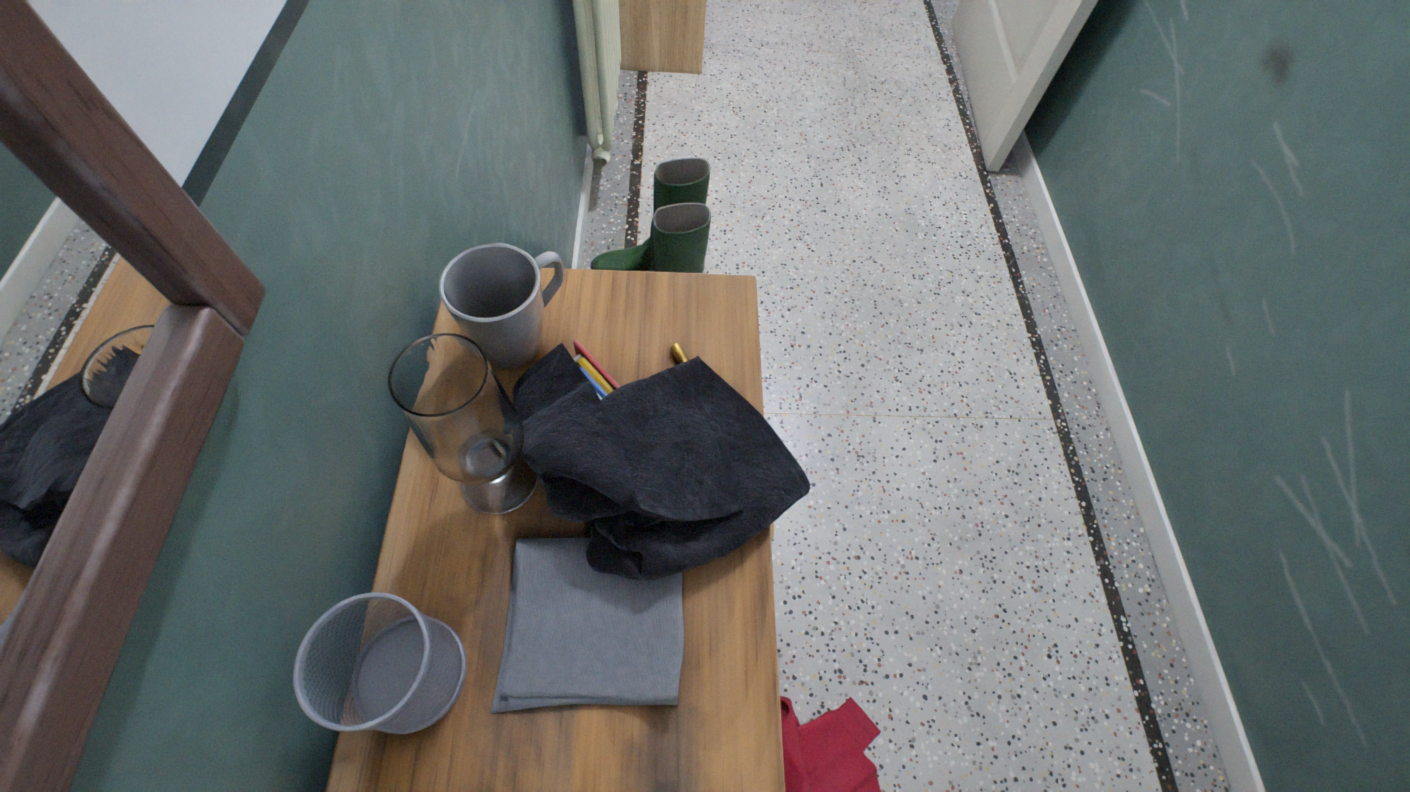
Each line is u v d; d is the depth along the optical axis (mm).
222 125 352
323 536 473
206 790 351
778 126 2093
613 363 633
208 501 350
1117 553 1458
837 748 1213
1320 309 1102
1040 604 1387
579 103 1625
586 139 1865
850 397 1609
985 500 1499
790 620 1334
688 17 2020
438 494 555
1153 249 1501
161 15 307
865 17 2451
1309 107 1126
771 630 521
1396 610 967
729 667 505
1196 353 1369
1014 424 1606
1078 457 1574
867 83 2245
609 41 1568
